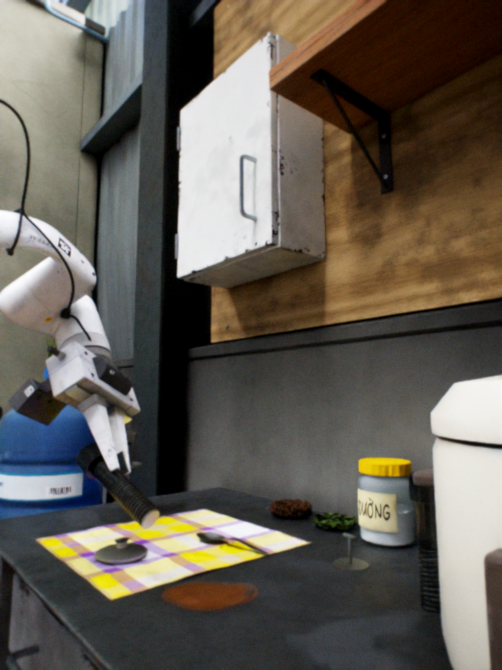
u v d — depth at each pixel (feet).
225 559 2.085
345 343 2.987
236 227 3.140
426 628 1.469
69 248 2.191
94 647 1.360
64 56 7.321
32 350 6.577
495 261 2.305
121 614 1.567
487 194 2.363
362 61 2.410
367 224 2.924
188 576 1.901
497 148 2.344
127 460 2.037
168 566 1.988
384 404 2.722
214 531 2.517
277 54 3.063
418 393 2.563
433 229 2.576
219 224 3.298
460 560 1.079
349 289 2.991
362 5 2.147
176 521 2.735
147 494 4.013
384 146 2.850
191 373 4.332
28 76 6.933
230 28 4.311
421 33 2.226
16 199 6.648
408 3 2.056
